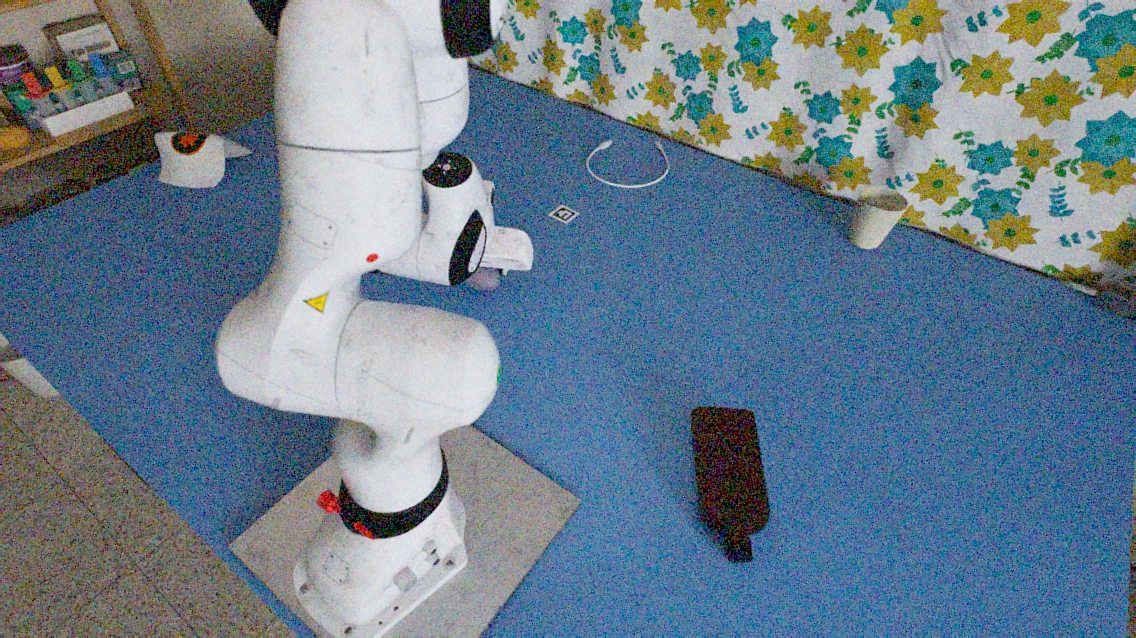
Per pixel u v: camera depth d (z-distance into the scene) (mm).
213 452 870
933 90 1137
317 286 476
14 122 1606
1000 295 1155
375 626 695
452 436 887
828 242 1255
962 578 774
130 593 1523
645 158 1466
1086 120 1030
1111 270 1139
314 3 411
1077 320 1113
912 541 807
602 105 1611
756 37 1273
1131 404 980
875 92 1204
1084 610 750
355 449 598
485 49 522
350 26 412
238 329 509
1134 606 1572
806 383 991
